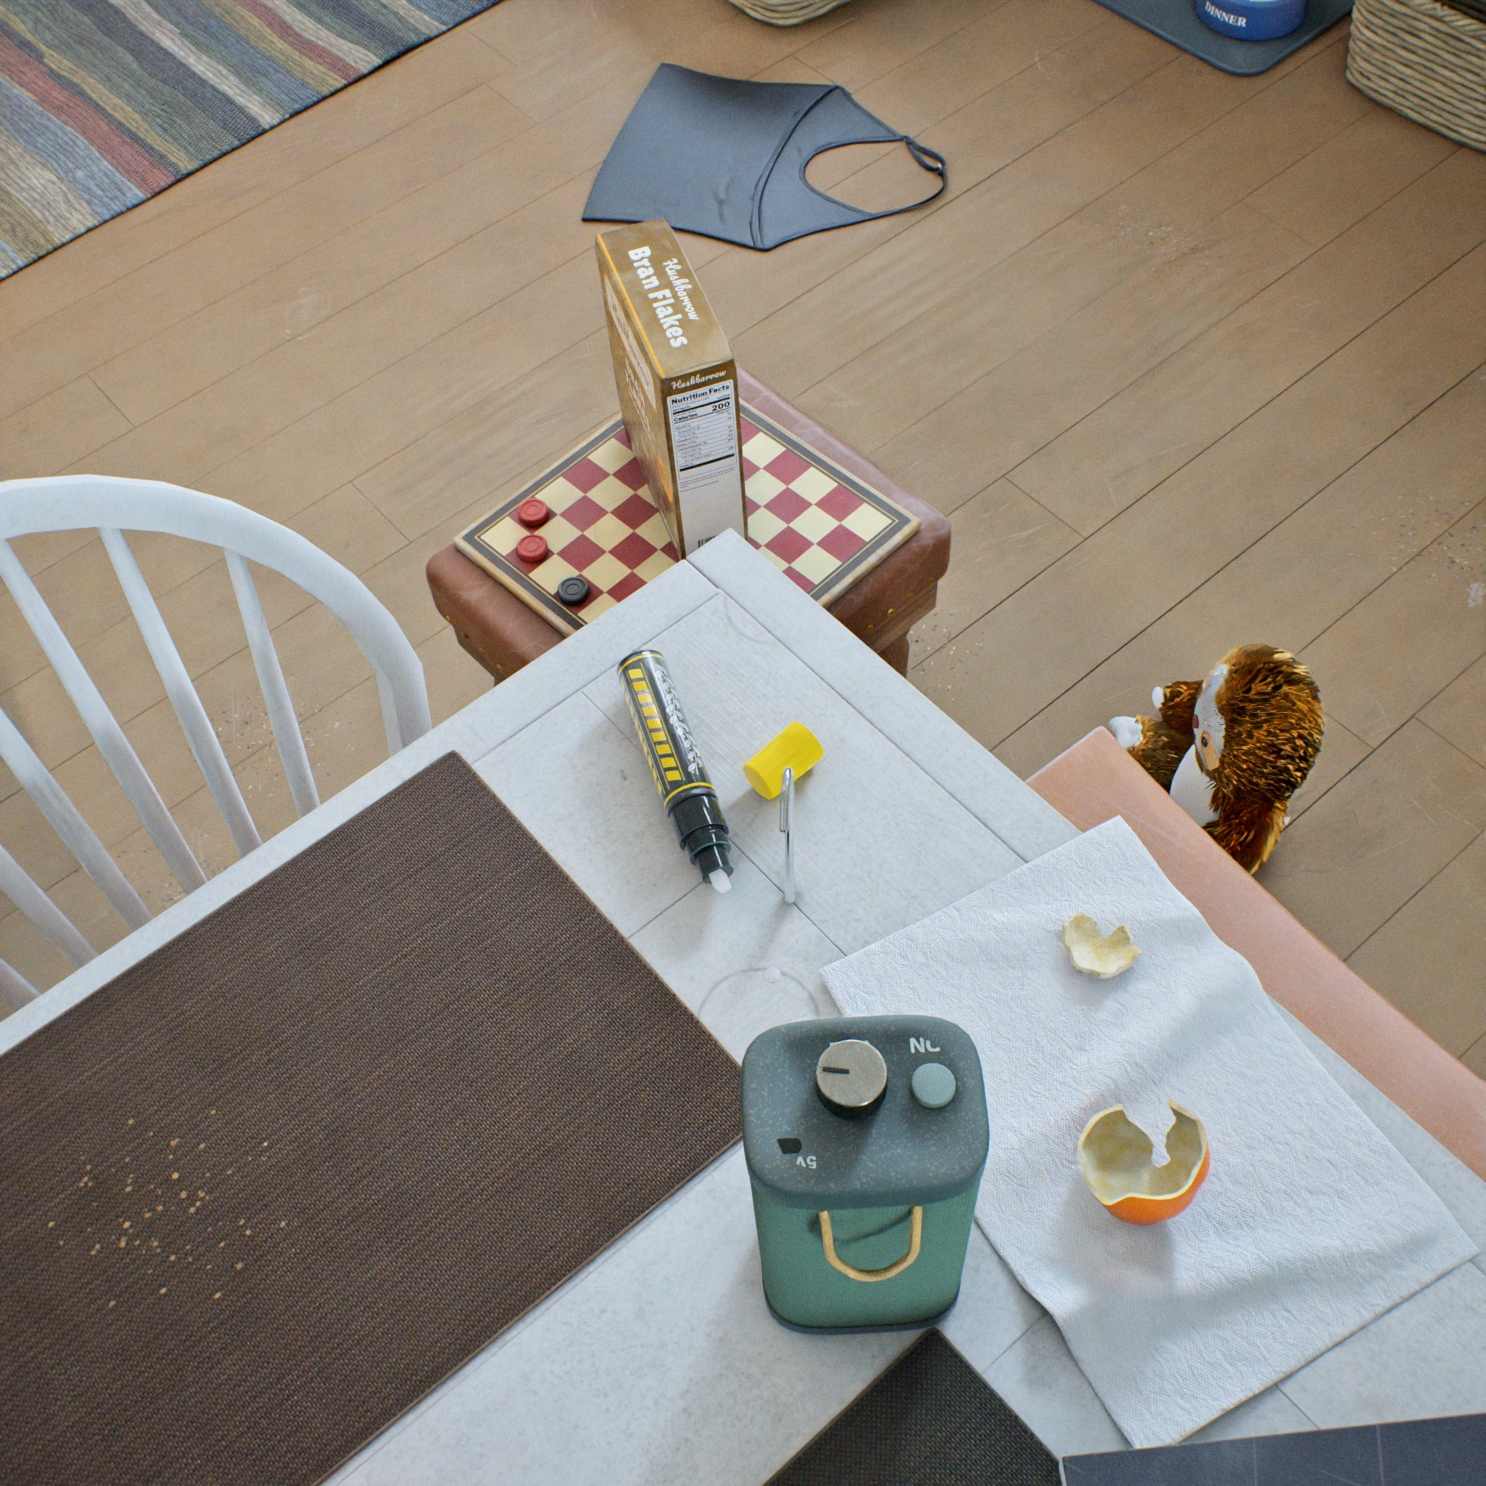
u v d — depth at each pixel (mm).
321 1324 804
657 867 935
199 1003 903
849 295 2276
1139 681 1896
